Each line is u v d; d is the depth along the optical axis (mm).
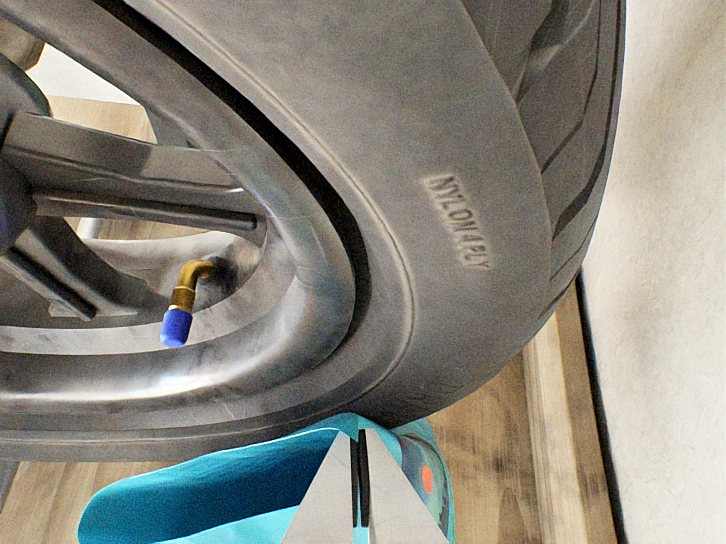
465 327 163
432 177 107
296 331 215
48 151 195
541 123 104
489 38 87
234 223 211
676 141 346
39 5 97
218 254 282
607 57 112
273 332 238
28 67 243
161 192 204
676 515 324
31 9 98
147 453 317
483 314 155
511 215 119
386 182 110
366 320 204
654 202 363
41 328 295
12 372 297
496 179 109
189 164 206
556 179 117
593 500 380
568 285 169
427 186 109
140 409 293
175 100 113
